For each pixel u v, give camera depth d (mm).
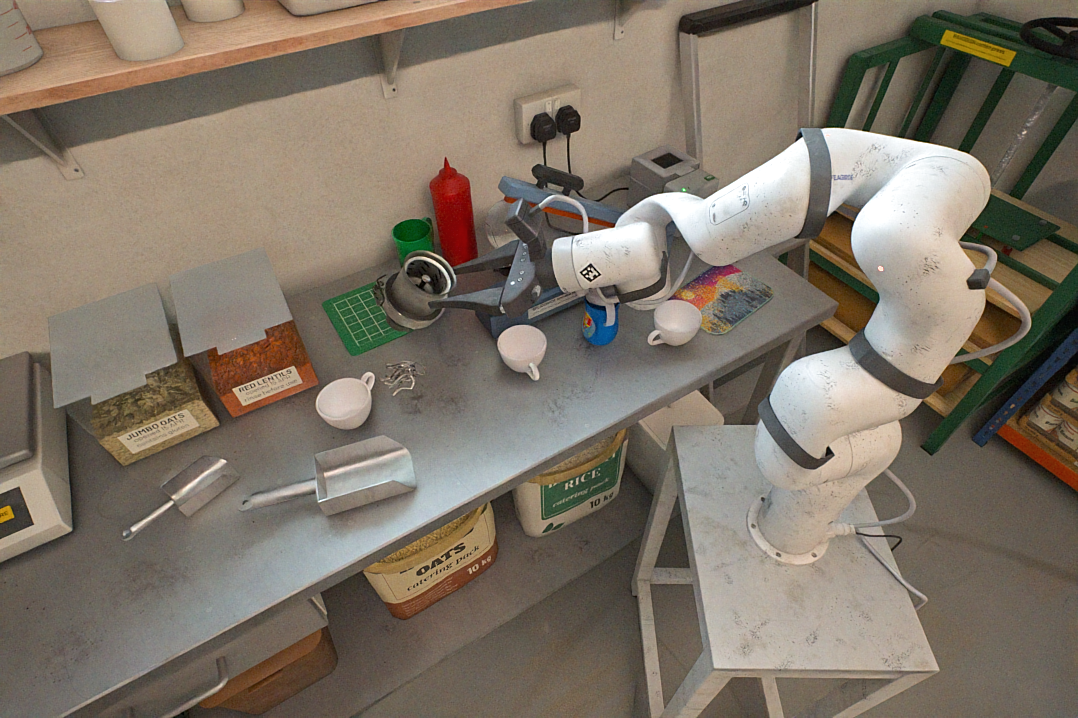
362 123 1075
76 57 700
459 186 1115
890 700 1466
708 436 1058
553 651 1559
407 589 1308
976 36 1582
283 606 793
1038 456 1809
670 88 1412
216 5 766
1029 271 1642
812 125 1560
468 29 1066
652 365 1050
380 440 899
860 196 635
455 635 1403
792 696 1476
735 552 911
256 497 829
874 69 1796
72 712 698
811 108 1536
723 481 995
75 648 744
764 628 834
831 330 2125
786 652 812
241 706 1201
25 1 748
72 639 751
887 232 501
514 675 1521
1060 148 1833
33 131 777
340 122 1053
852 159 600
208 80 906
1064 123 1746
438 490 887
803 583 876
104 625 762
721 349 1073
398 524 851
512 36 1119
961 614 1602
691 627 1593
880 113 1974
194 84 900
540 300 1083
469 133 1204
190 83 897
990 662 1520
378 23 779
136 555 826
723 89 1509
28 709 698
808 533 841
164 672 746
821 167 567
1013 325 1694
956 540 1745
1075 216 1869
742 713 1453
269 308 1062
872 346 605
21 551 819
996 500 1831
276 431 968
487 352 1080
